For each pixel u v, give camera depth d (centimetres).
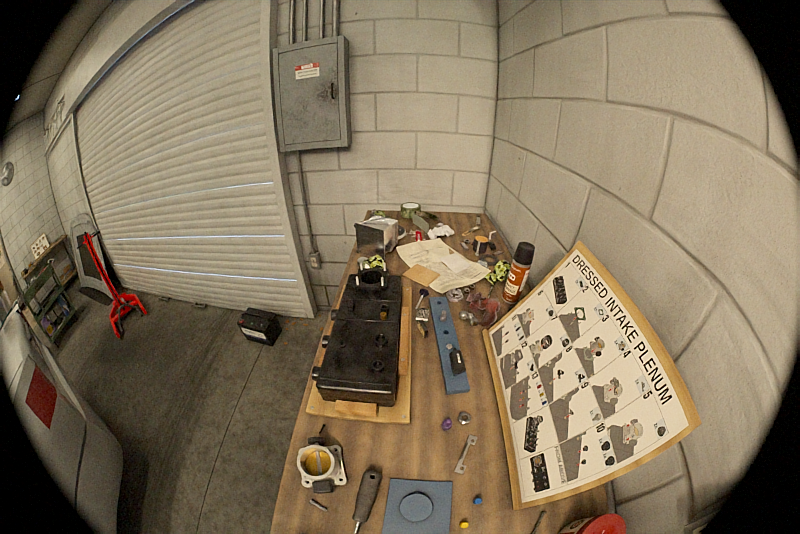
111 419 69.2
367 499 27.8
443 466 34.9
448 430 41.3
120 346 126.0
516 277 66.6
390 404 43.8
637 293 32.7
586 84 40.4
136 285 190.5
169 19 62.0
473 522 24.5
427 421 43.2
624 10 17.2
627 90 28.0
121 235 153.9
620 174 36.6
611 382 26.2
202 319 171.9
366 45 93.3
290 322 178.1
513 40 72.6
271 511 66.5
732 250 11.5
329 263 164.4
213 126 110.5
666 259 25.7
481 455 36.0
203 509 53.6
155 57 76.7
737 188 9.4
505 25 75.0
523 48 66.6
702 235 17.6
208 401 113.0
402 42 92.1
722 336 11.8
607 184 41.2
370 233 88.5
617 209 38.7
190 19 67.9
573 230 56.0
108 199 132.2
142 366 118.7
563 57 45.7
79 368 83.9
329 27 87.0
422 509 26.9
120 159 113.5
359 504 27.0
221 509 58.2
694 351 16.8
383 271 67.3
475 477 32.3
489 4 75.5
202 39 78.4
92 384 81.3
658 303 27.0
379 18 84.9
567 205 58.3
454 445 38.4
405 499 28.6
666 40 12.2
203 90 97.0
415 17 84.0
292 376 139.1
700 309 17.3
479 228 113.1
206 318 173.5
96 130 93.1
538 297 50.6
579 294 40.5
